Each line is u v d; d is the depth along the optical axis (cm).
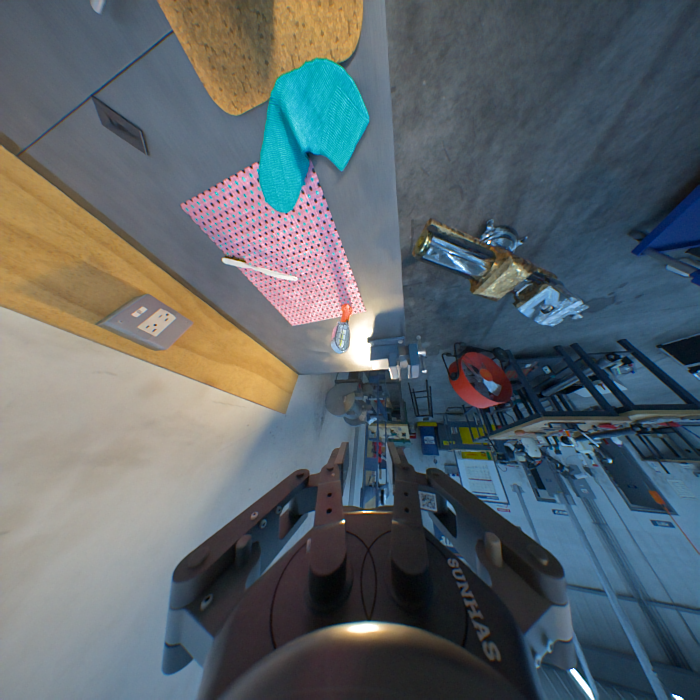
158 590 40.5
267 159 27.0
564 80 63.8
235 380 62.1
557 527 429.9
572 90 65.3
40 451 29.1
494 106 69.1
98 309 35.2
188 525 46.8
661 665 298.8
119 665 34.5
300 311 55.5
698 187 74.7
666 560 368.4
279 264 42.2
